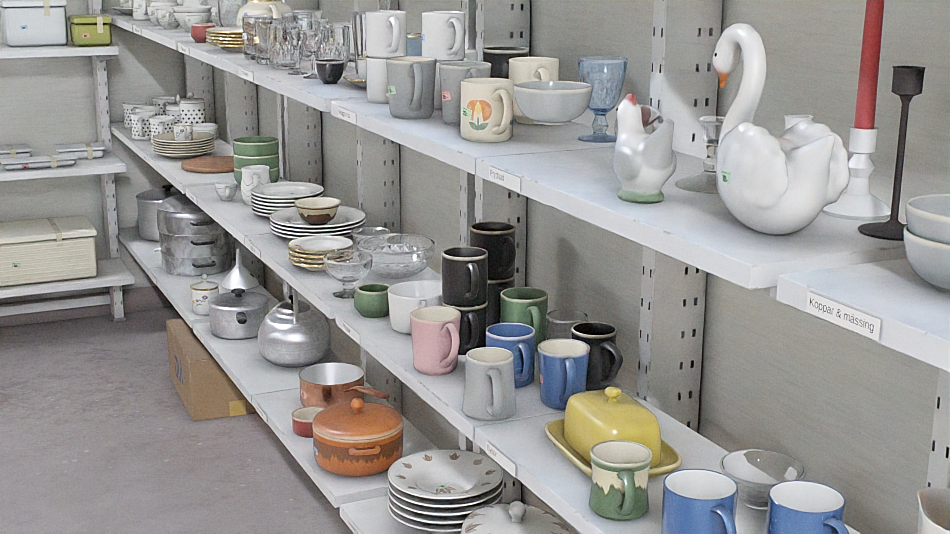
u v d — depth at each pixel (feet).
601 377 6.287
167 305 15.643
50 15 13.334
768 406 5.861
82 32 13.335
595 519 4.971
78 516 10.129
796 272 3.898
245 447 11.486
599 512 4.971
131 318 15.203
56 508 10.264
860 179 4.458
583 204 4.709
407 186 9.704
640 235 4.369
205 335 11.185
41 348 14.110
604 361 6.271
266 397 9.733
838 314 3.471
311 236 8.720
